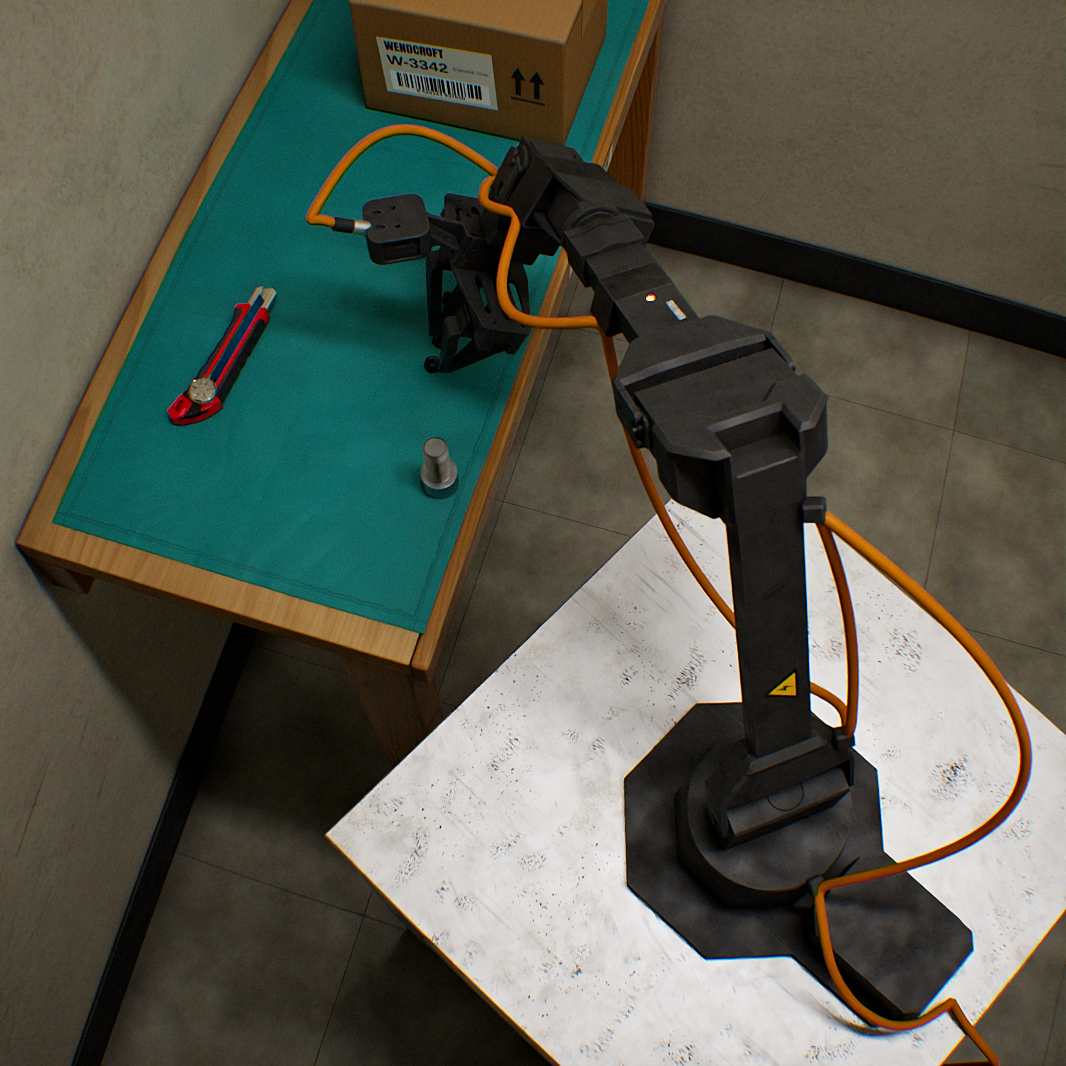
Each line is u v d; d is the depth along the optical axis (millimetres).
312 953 1663
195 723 1684
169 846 1682
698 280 2056
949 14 1472
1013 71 1518
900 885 963
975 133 1639
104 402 1142
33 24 888
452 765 1058
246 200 1224
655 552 1129
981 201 1753
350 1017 1630
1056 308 1907
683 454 713
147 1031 1619
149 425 1131
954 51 1523
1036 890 1011
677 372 784
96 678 1338
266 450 1121
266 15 1288
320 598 1069
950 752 1058
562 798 1047
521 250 999
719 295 2045
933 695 1077
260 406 1137
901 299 2007
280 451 1120
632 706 1077
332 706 1794
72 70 963
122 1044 1612
